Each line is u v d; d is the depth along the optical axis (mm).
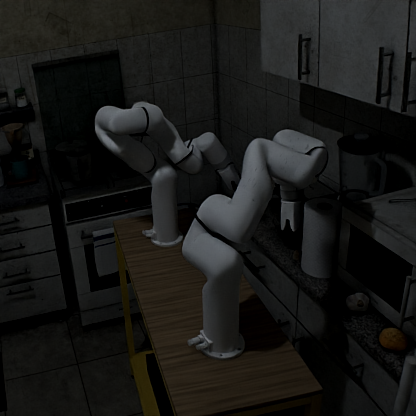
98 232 2385
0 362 2551
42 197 2431
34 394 2315
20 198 2436
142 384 2097
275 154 1173
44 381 2387
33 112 2850
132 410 2145
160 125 1592
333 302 1390
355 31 1317
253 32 2452
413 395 856
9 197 2467
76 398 2257
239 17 2562
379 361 1178
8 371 2485
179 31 2844
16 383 2398
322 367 1500
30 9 2654
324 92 1980
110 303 2614
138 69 2877
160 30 2822
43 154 2947
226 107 2941
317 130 2079
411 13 1109
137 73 2884
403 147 1599
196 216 1247
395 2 1151
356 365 1283
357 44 1320
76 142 2682
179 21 2824
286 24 1644
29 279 2614
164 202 1736
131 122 1548
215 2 2803
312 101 2075
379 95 1224
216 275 1147
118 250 2061
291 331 1670
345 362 1301
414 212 1286
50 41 2731
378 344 1207
